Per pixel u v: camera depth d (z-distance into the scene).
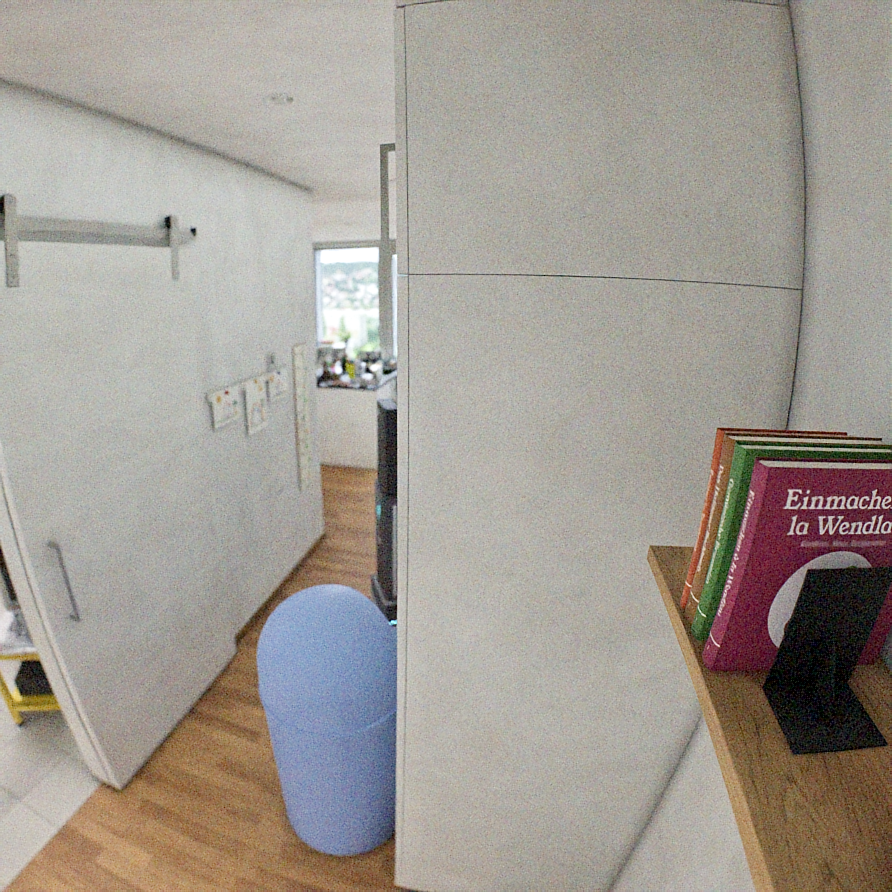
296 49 1.166
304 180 2.887
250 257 2.527
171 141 1.821
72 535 1.394
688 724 0.750
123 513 1.631
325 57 1.226
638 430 0.689
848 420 0.463
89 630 1.430
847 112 0.417
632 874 0.798
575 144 0.634
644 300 0.651
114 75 1.179
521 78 0.634
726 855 0.485
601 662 0.777
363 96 1.542
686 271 0.625
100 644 1.472
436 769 0.940
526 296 0.700
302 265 3.152
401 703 0.922
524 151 0.657
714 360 0.636
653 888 0.670
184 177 1.936
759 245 0.584
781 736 0.287
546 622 0.792
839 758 0.247
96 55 1.039
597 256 0.659
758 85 0.533
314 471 3.507
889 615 0.318
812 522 0.333
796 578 0.344
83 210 1.439
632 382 0.679
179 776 1.574
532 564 0.778
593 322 0.679
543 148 0.649
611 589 0.747
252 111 1.632
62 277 1.332
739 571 0.364
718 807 0.564
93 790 1.427
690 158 0.590
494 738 0.877
